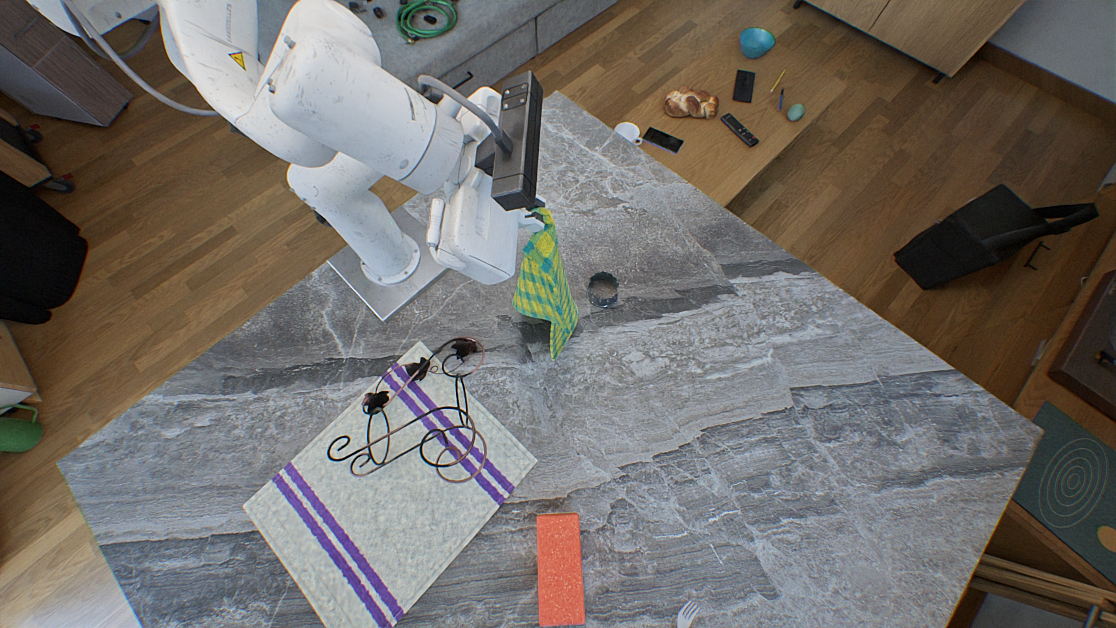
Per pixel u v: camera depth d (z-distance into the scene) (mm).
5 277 1628
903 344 848
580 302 886
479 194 404
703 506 734
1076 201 2035
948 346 1752
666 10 2599
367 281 887
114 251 1940
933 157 2143
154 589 688
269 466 761
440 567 696
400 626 668
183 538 717
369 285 883
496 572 696
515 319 871
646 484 748
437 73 1930
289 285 1870
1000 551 1172
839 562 701
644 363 834
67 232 1859
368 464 759
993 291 1850
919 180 2087
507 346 849
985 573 1160
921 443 774
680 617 669
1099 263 1345
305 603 680
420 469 755
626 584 689
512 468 756
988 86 2338
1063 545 1033
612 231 954
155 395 812
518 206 355
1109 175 2074
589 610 676
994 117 2248
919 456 765
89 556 1464
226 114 365
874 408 799
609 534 718
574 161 1033
